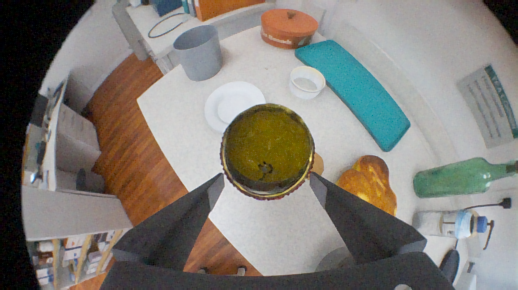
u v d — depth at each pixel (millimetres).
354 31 315
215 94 286
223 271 1082
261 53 332
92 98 873
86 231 435
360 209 82
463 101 219
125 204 968
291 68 340
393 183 354
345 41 367
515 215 151
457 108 249
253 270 1122
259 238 291
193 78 283
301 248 302
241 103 305
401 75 325
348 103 336
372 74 387
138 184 1013
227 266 1092
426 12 122
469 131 250
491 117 158
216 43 228
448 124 305
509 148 135
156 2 201
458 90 213
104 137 942
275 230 298
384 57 321
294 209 307
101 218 632
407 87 338
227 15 332
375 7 210
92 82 734
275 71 331
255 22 441
